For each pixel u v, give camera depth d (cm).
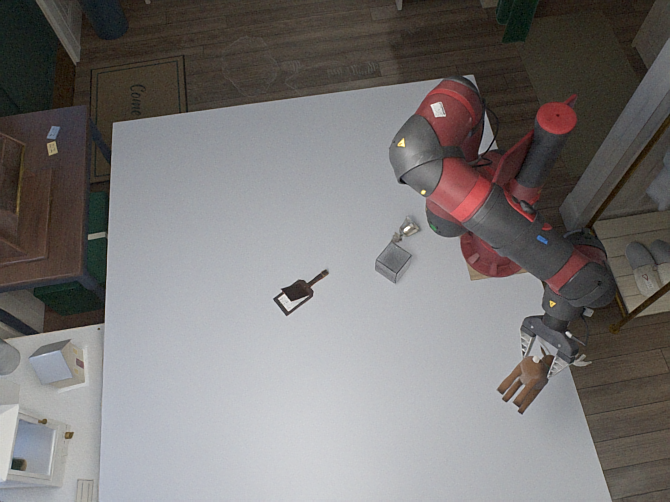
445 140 96.3
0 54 238.2
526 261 99.1
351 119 195.4
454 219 132.5
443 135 96.4
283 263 172.2
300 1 339.0
